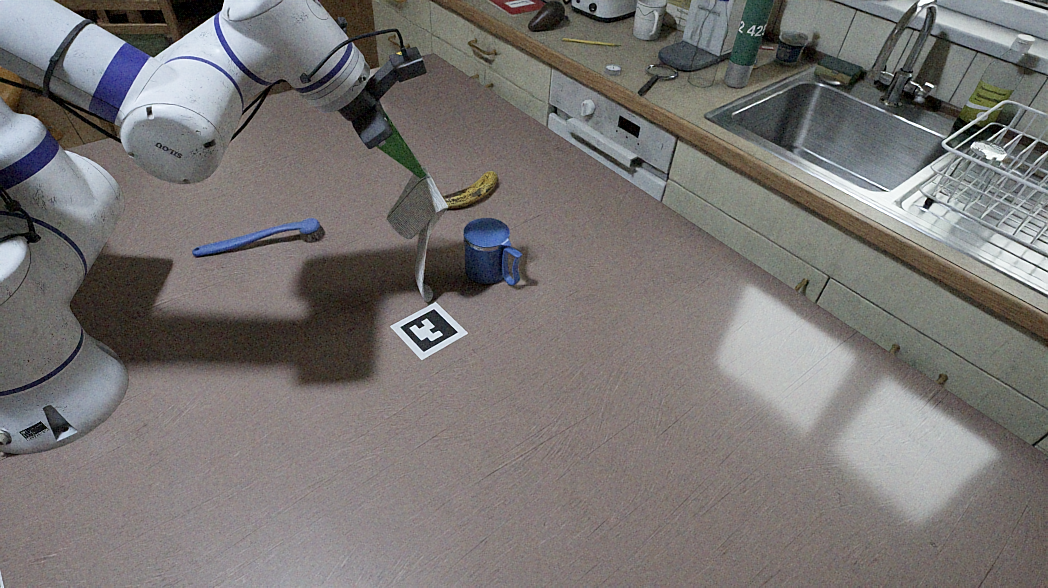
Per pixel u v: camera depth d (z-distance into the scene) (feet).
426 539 2.760
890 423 3.347
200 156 2.258
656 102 4.833
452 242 4.232
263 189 4.547
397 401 3.278
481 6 6.076
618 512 2.899
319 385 3.325
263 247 4.092
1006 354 3.608
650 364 3.553
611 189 4.787
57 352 2.823
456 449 3.092
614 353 3.598
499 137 5.249
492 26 5.901
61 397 2.908
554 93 5.695
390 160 4.910
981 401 3.837
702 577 2.705
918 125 4.781
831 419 3.345
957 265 3.593
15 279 2.553
